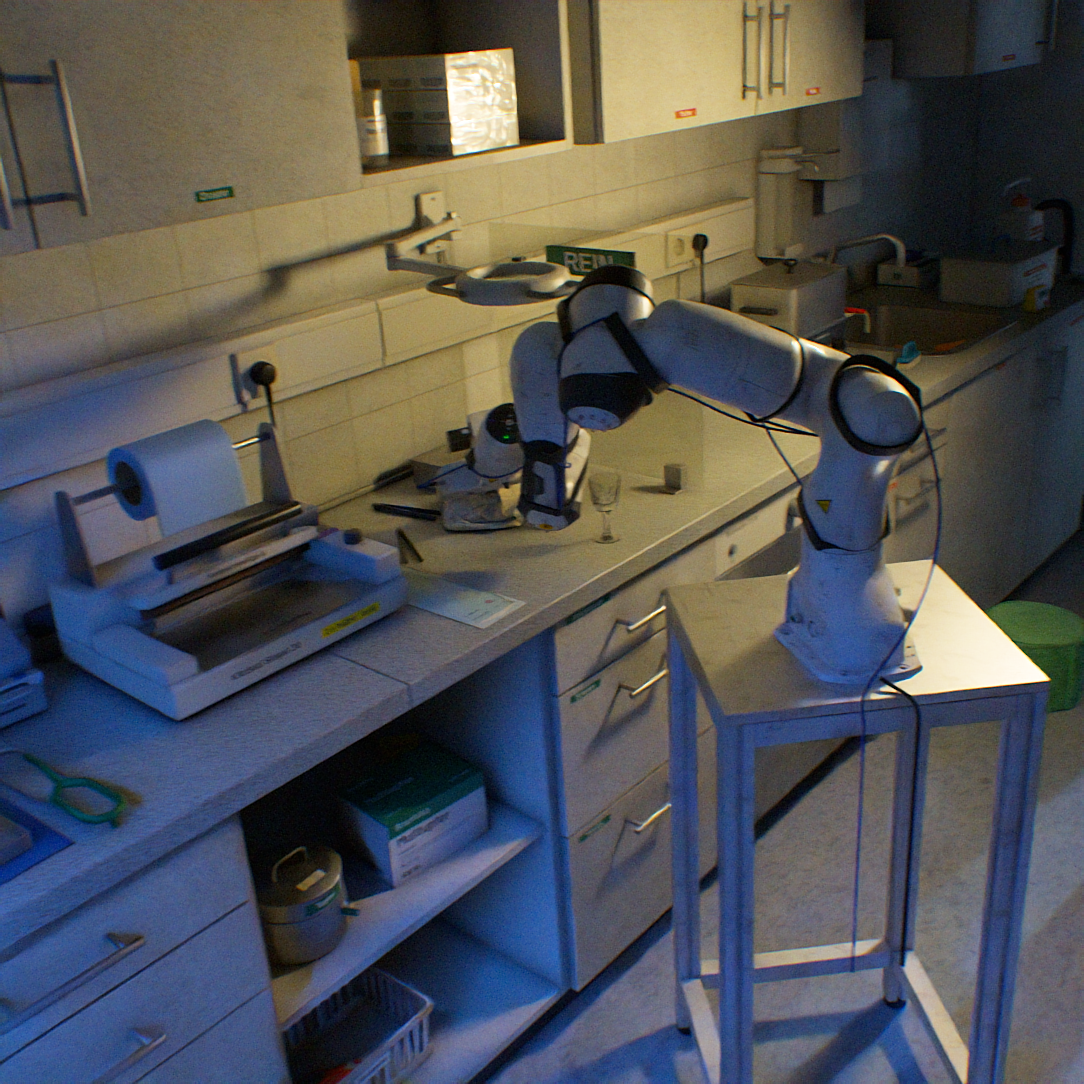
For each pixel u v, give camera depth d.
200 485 1.736
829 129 3.166
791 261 2.813
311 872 1.786
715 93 2.350
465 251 2.399
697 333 1.475
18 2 1.341
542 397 1.638
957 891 2.523
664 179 2.833
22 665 1.613
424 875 1.946
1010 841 1.667
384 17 2.105
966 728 3.076
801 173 3.259
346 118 1.707
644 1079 2.132
